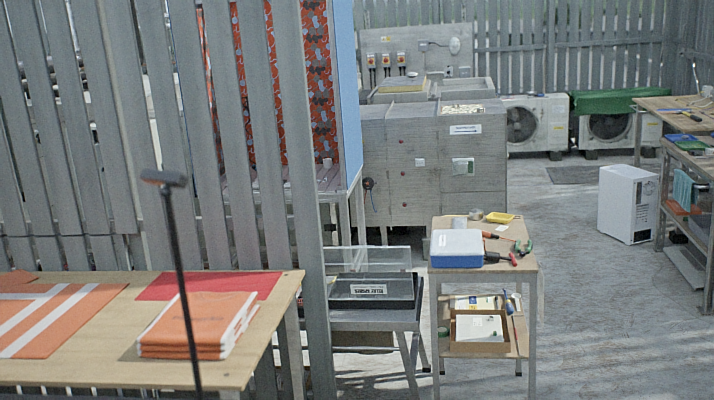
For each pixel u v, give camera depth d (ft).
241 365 5.941
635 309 11.730
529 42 22.684
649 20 21.893
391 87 16.233
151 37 7.404
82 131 7.897
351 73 12.254
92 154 7.972
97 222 8.257
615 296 12.266
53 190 8.210
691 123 14.077
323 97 13.166
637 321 11.317
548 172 20.547
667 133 22.645
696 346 10.425
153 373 5.921
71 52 7.604
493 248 8.161
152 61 7.490
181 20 7.291
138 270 8.573
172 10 7.271
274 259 8.042
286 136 7.527
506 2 22.394
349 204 14.500
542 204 17.688
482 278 7.625
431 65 22.173
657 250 14.112
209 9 7.206
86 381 5.875
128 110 7.722
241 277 7.864
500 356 7.987
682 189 11.609
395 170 14.147
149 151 7.845
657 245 14.136
